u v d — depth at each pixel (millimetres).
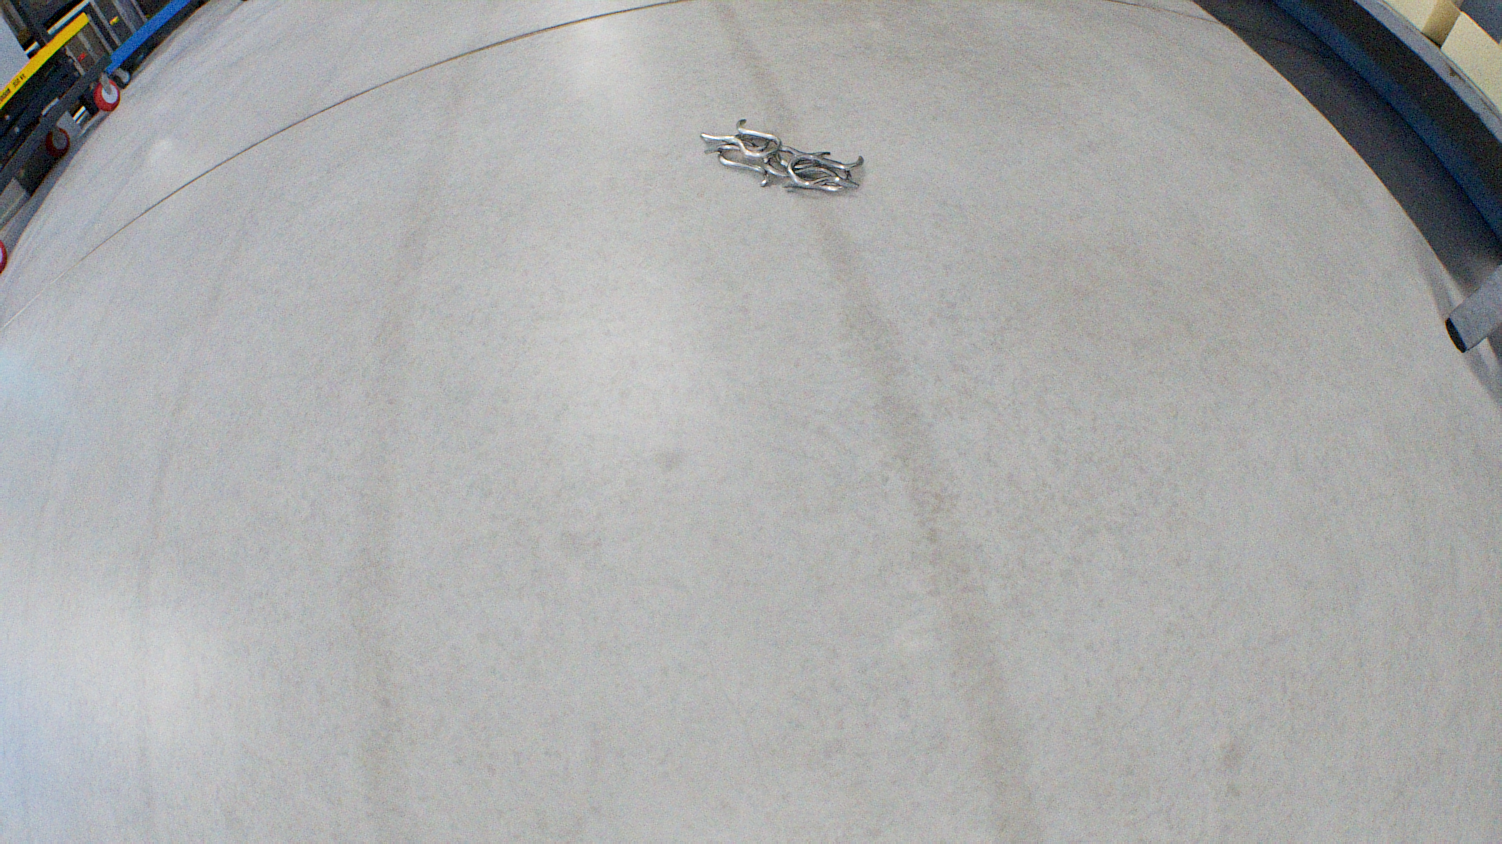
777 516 248
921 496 248
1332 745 156
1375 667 168
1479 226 353
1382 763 139
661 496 255
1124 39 469
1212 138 380
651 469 262
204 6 1522
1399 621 176
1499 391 230
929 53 430
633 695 214
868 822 184
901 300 299
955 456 256
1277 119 411
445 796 191
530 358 296
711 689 214
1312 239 320
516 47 486
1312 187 355
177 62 941
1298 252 312
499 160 386
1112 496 240
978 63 423
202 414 297
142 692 199
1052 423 260
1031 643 212
